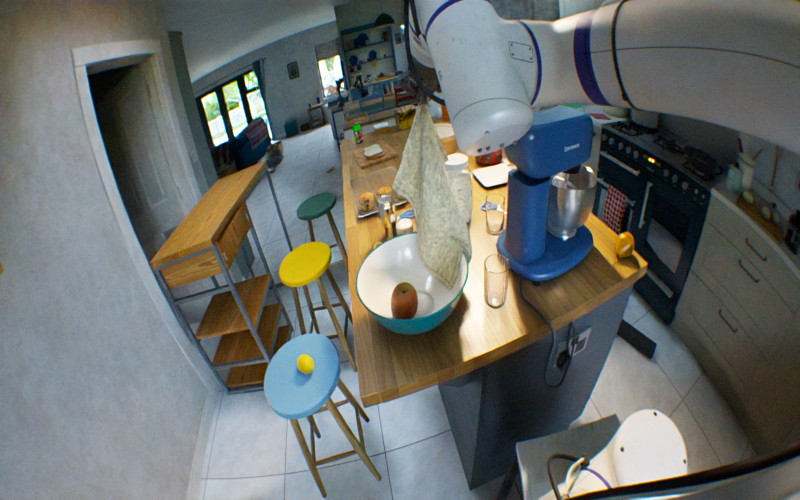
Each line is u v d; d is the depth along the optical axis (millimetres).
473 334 652
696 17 90
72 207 704
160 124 1617
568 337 692
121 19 955
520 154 614
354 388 1667
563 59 261
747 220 602
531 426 931
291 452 1392
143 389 1033
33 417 299
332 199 2091
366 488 1209
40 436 307
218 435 1486
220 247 1279
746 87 64
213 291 1338
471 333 656
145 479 830
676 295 1212
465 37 266
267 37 6179
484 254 861
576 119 604
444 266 758
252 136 6134
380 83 6016
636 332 1358
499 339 624
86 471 492
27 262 406
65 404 496
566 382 846
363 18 5665
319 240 3078
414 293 678
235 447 1423
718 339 853
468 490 1115
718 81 90
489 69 260
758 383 483
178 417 1257
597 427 545
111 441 703
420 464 1261
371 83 5965
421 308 741
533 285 721
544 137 582
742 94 70
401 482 1209
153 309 1269
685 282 1134
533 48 267
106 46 852
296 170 5285
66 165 657
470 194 961
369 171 1580
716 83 92
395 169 1526
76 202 733
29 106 362
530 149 592
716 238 854
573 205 680
